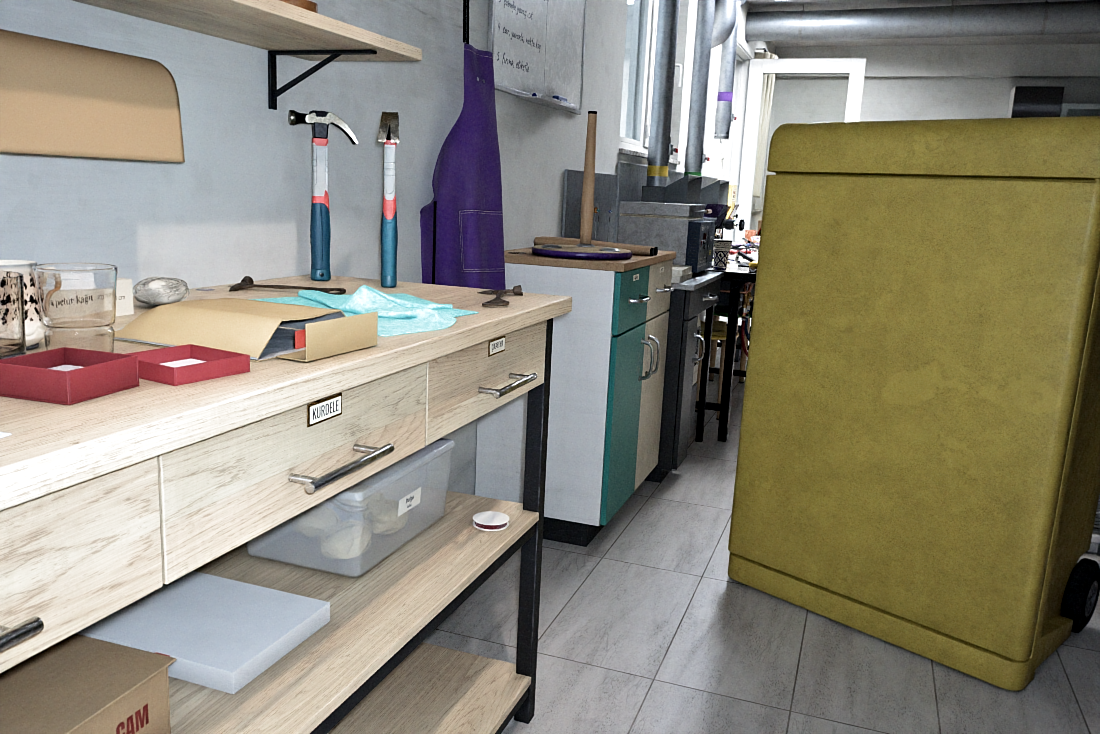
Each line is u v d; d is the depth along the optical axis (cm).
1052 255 191.3
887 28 670.2
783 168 235.7
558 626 228.5
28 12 122.9
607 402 269.6
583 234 289.1
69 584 70.0
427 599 137.6
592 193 286.7
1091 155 184.4
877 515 225.1
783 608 244.5
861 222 221.5
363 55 170.8
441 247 243.5
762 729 188.2
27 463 61.8
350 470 99.5
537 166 311.2
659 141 429.0
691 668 211.2
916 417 215.7
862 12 675.7
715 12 557.1
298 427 96.7
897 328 217.2
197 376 87.2
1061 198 189.1
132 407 76.8
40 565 67.3
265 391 85.8
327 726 110.2
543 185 318.8
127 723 93.6
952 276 206.7
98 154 118.6
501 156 280.8
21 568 65.7
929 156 208.1
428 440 126.9
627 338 275.9
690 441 406.7
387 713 168.9
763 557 250.6
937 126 208.0
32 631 62.0
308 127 185.3
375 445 112.9
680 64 505.0
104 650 99.1
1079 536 231.8
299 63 180.2
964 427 207.7
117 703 91.9
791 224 235.4
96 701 89.5
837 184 225.2
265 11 130.0
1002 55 828.8
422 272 239.2
